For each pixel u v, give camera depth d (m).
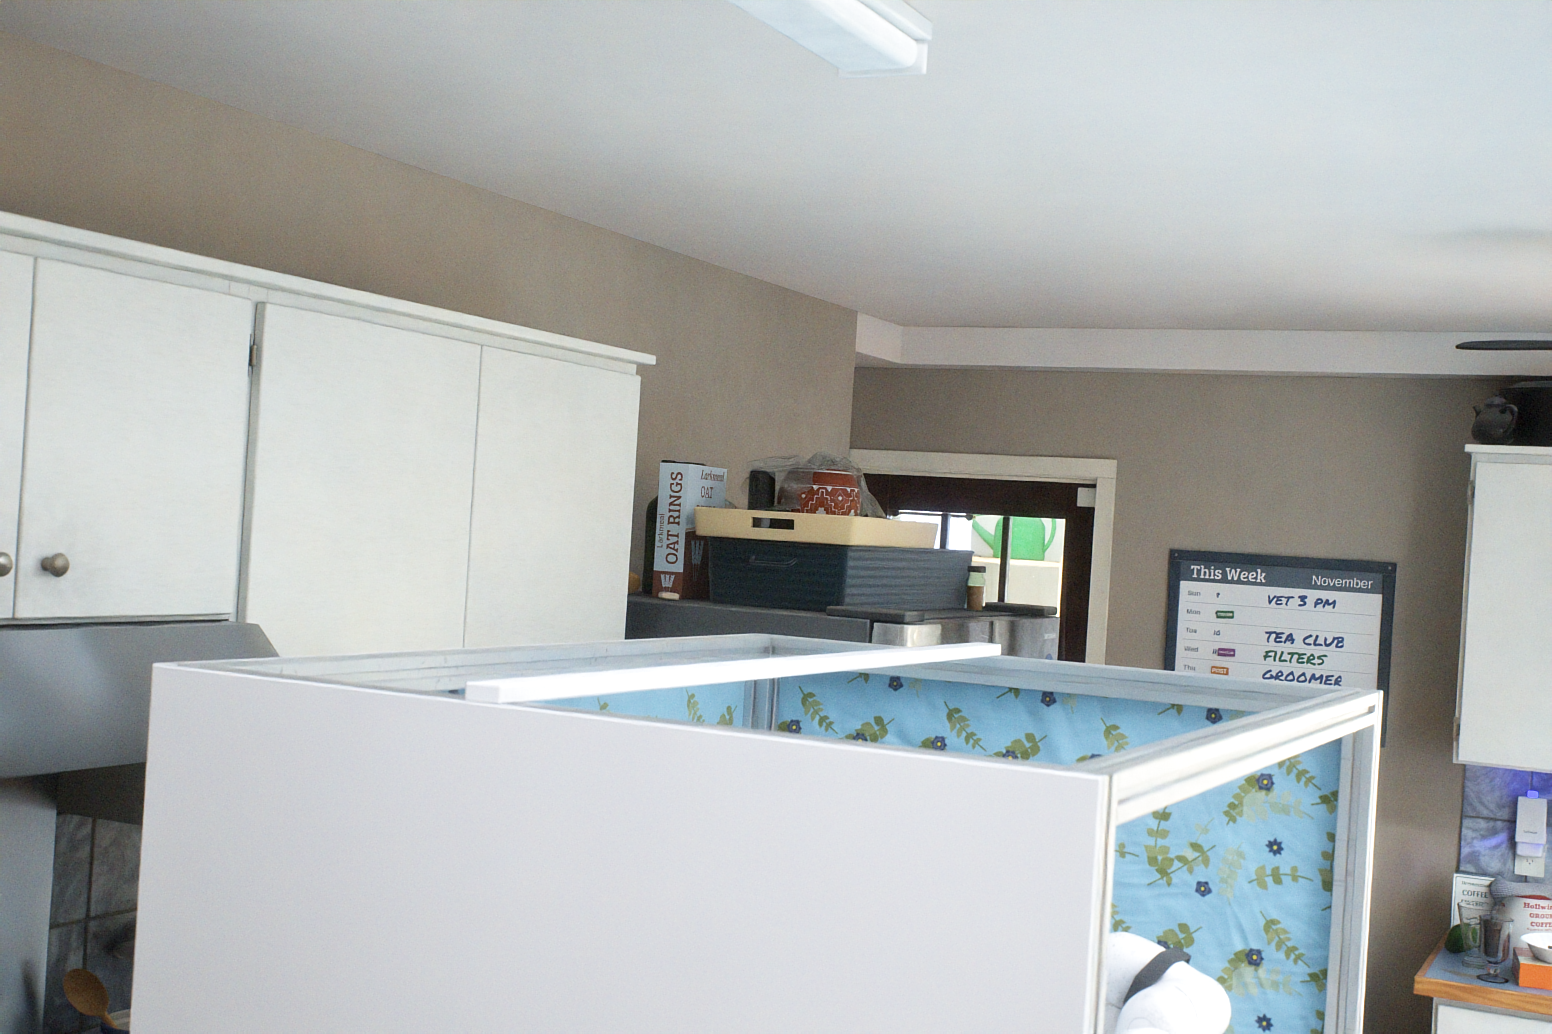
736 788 1.454
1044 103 2.590
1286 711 2.007
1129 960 2.082
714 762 1.463
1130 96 2.519
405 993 1.590
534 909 1.534
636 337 4.106
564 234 3.825
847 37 2.076
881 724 2.723
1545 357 4.713
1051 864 1.338
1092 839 1.325
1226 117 2.607
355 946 1.615
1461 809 4.893
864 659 2.224
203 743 1.698
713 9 2.219
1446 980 4.291
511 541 3.138
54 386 2.249
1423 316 4.558
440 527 2.958
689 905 1.469
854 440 5.669
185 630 2.409
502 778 1.552
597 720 1.512
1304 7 2.065
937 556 3.975
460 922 1.566
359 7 2.311
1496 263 3.706
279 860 1.655
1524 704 4.531
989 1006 1.356
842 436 5.127
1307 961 2.444
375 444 2.801
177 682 1.714
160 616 2.454
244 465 2.579
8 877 2.620
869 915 1.400
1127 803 1.390
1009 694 2.637
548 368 3.210
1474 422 4.627
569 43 2.422
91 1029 2.784
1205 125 2.663
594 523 3.373
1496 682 4.560
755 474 3.723
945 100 2.608
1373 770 2.385
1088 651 5.320
